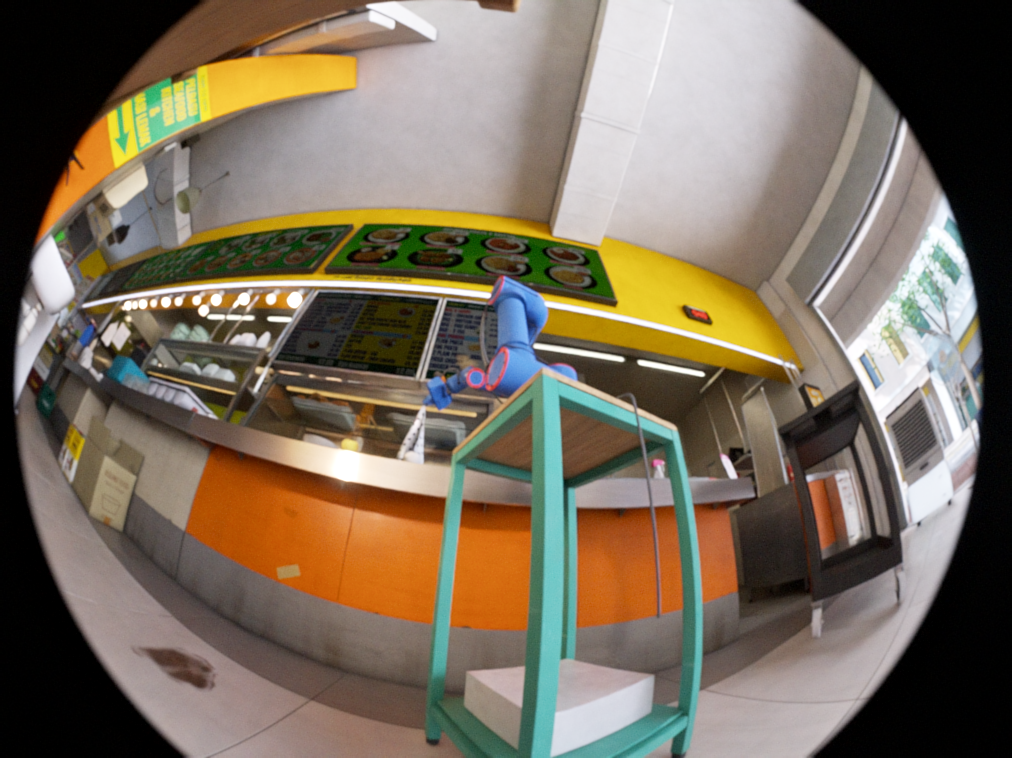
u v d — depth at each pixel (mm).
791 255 2345
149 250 2360
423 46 1338
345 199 2603
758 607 1156
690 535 486
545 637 270
